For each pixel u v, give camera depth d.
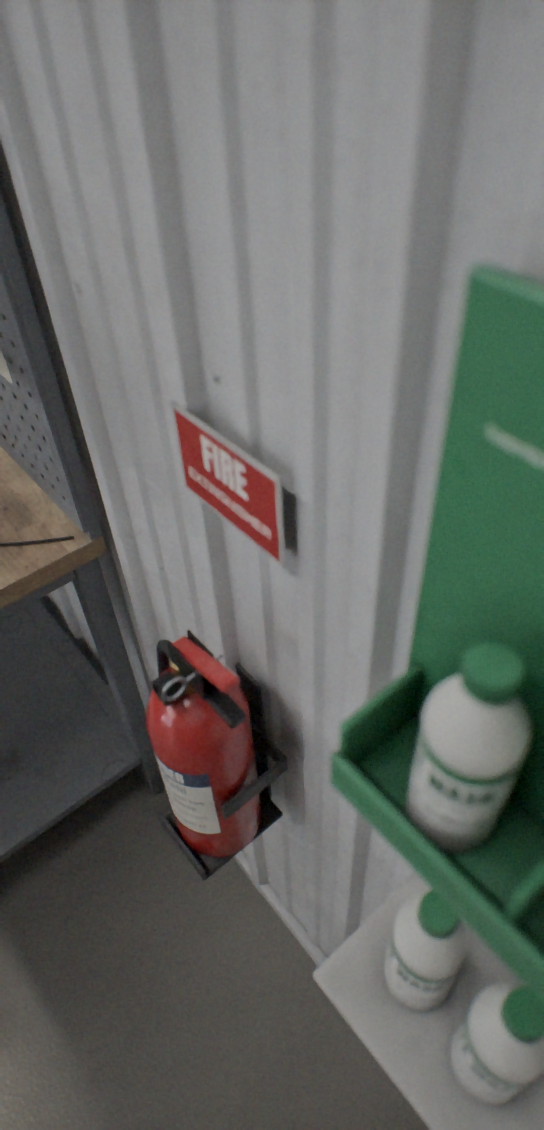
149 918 1.562
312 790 0.985
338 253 0.446
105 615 1.288
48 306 0.843
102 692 1.762
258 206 0.485
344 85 0.381
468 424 0.385
